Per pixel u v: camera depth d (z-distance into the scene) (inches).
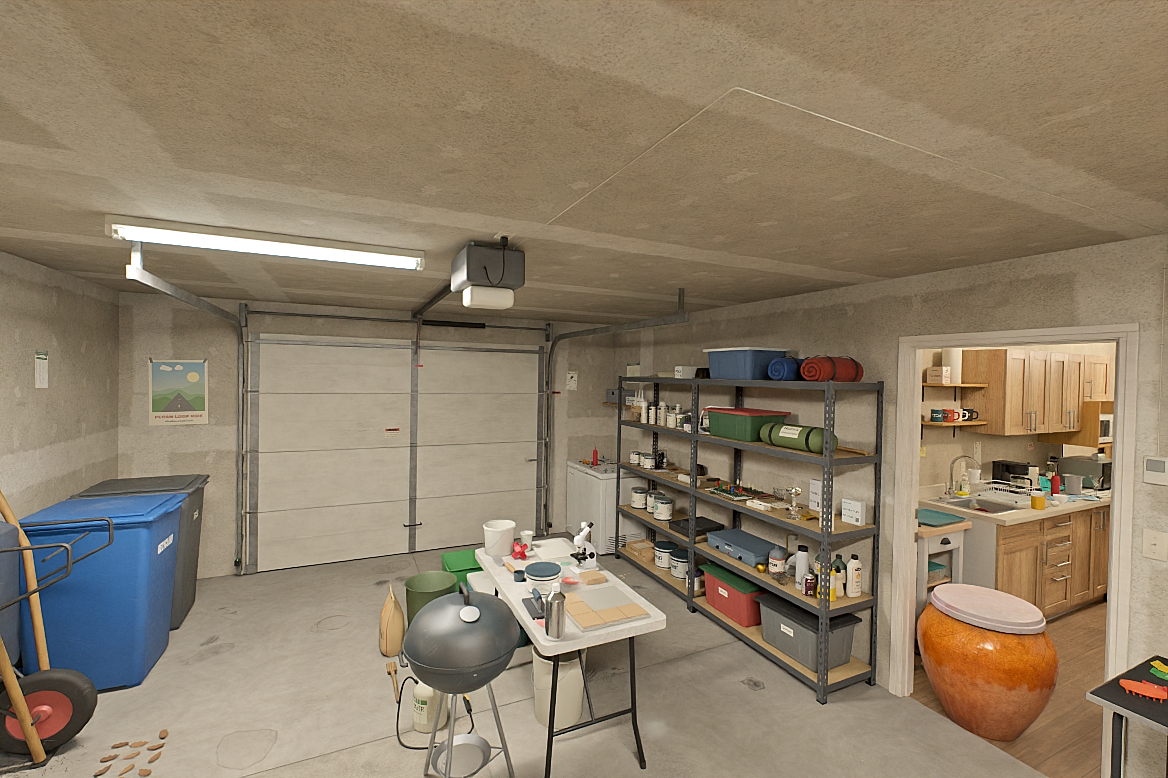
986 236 81.69
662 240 87.82
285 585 167.40
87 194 69.75
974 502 157.76
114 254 107.17
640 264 107.17
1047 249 88.93
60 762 91.18
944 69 38.13
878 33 34.30
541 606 92.07
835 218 73.99
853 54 36.57
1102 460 177.96
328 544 186.42
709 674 121.90
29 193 69.79
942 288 107.46
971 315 102.42
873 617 118.18
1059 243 84.97
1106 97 41.44
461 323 203.88
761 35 34.73
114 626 110.04
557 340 212.82
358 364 189.50
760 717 106.83
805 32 34.34
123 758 92.39
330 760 92.85
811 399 137.39
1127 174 56.55
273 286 145.08
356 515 190.31
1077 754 97.90
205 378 170.95
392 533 195.99
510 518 216.54
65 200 72.48
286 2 32.45
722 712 108.19
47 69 40.33
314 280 133.99
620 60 37.78
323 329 186.03
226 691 112.05
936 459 160.97
